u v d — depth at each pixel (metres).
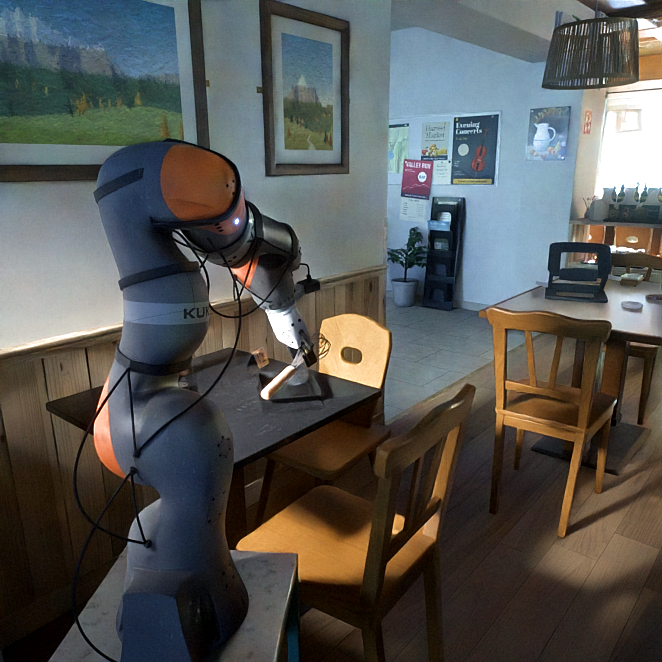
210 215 0.892
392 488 1.148
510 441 3.031
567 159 4.884
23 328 1.651
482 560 2.118
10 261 1.593
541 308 2.648
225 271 2.179
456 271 5.742
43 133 1.590
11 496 1.693
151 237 0.910
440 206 5.678
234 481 1.757
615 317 2.475
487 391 3.709
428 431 1.197
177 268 0.900
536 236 5.197
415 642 1.756
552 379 2.147
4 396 1.629
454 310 5.815
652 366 3.446
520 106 5.085
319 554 1.457
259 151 2.203
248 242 1.095
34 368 1.680
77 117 1.652
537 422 2.237
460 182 5.591
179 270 0.902
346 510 1.643
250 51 2.088
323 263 2.603
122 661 0.965
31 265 1.637
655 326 2.329
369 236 2.830
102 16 1.656
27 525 1.747
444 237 5.701
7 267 1.590
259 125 2.180
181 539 0.953
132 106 1.772
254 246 1.111
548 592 1.955
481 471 2.737
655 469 2.734
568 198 4.948
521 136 5.136
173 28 1.831
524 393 2.471
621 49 2.806
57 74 1.591
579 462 2.170
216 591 1.011
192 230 1.020
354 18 2.475
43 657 1.720
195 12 1.865
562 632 1.787
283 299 1.318
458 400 1.330
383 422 3.237
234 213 0.929
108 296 1.834
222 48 1.995
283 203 2.347
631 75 2.601
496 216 5.448
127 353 0.916
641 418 3.196
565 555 2.139
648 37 6.072
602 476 2.510
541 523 2.333
